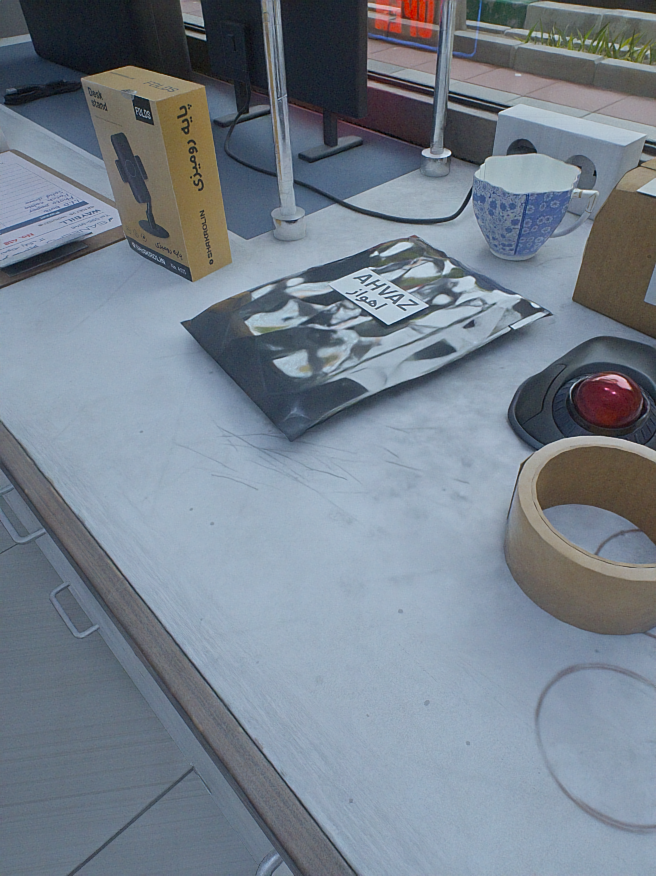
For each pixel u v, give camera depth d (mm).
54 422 439
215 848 877
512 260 584
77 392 463
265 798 264
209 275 581
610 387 376
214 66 876
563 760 271
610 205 468
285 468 400
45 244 625
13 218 672
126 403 452
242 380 440
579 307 523
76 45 1051
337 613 325
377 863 246
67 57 1094
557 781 265
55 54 1120
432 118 698
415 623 319
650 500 343
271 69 529
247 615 326
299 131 853
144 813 912
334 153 786
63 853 879
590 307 519
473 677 298
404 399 446
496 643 310
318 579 340
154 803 921
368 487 387
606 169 598
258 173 752
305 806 262
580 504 372
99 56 1016
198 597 334
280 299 486
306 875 245
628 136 593
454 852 248
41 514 380
